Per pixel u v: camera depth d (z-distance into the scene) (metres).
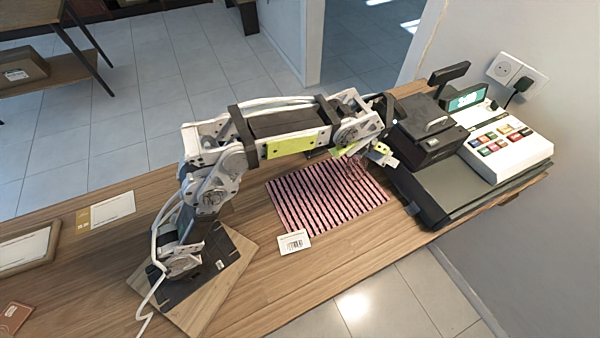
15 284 0.618
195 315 0.562
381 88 2.519
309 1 1.861
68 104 2.383
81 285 0.615
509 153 0.672
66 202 0.751
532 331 1.090
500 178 0.642
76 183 1.856
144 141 2.102
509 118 0.752
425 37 1.026
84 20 3.288
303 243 0.669
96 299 0.597
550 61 0.708
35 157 2.003
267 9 2.739
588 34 0.625
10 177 1.889
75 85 2.558
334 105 0.401
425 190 0.654
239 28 3.279
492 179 0.651
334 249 0.664
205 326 0.554
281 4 2.329
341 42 3.060
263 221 0.712
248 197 0.759
